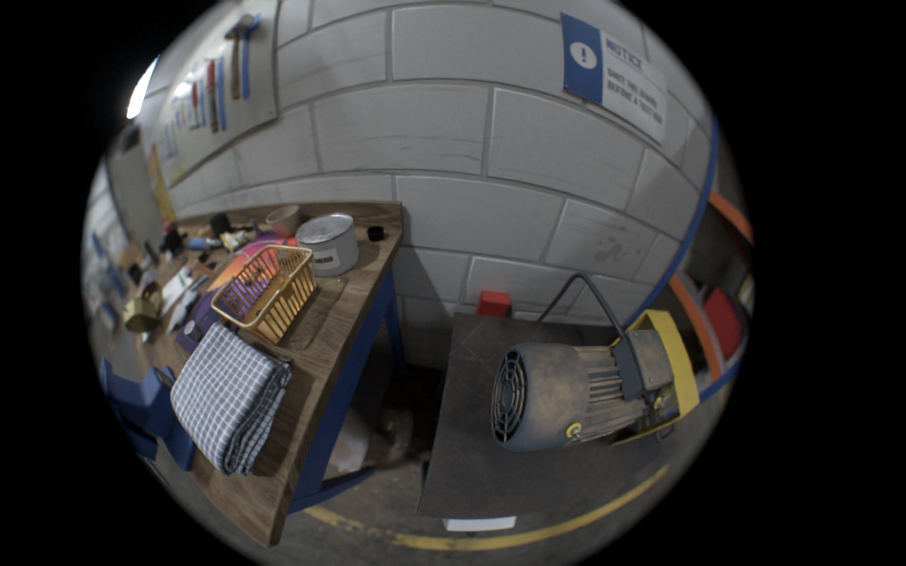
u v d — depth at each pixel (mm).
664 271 349
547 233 432
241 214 578
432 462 239
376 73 270
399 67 257
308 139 388
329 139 385
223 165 455
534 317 636
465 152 361
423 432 795
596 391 167
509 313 648
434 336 836
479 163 370
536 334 437
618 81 126
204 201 600
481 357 404
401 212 470
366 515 408
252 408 132
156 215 778
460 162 378
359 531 317
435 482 207
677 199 203
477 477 208
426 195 445
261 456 118
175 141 336
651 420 154
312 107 330
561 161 312
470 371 380
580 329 431
